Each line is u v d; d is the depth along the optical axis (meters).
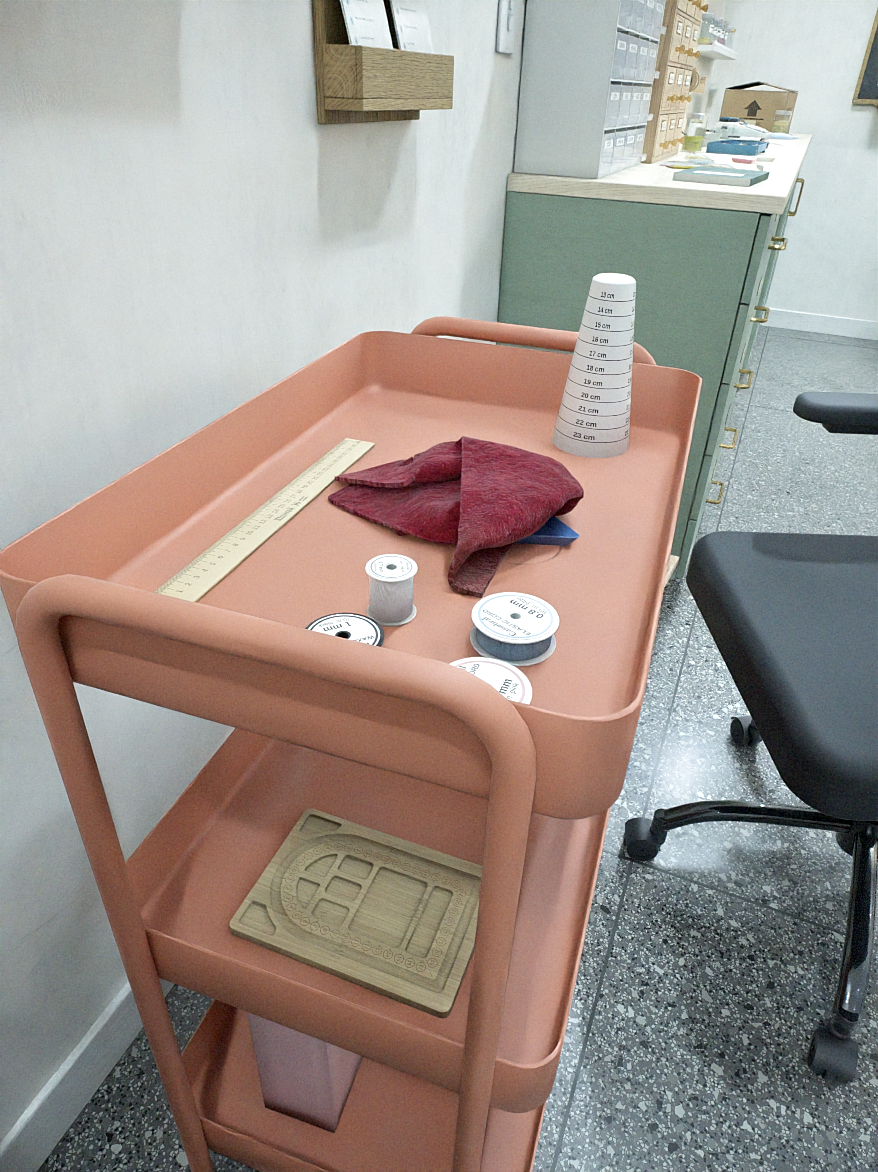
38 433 0.654
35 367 0.635
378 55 0.884
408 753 0.394
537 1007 0.617
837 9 3.485
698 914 1.182
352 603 0.534
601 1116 0.945
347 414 0.834
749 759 1.461
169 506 0.593
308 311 0.990
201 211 0.769
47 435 0.663
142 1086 0.955
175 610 0.373
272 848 0.735
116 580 0.546
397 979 0.622
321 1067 0.743
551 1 1.382
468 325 0.845
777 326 4.197
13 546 0.457
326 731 0.406
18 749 0.717
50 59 0.583
